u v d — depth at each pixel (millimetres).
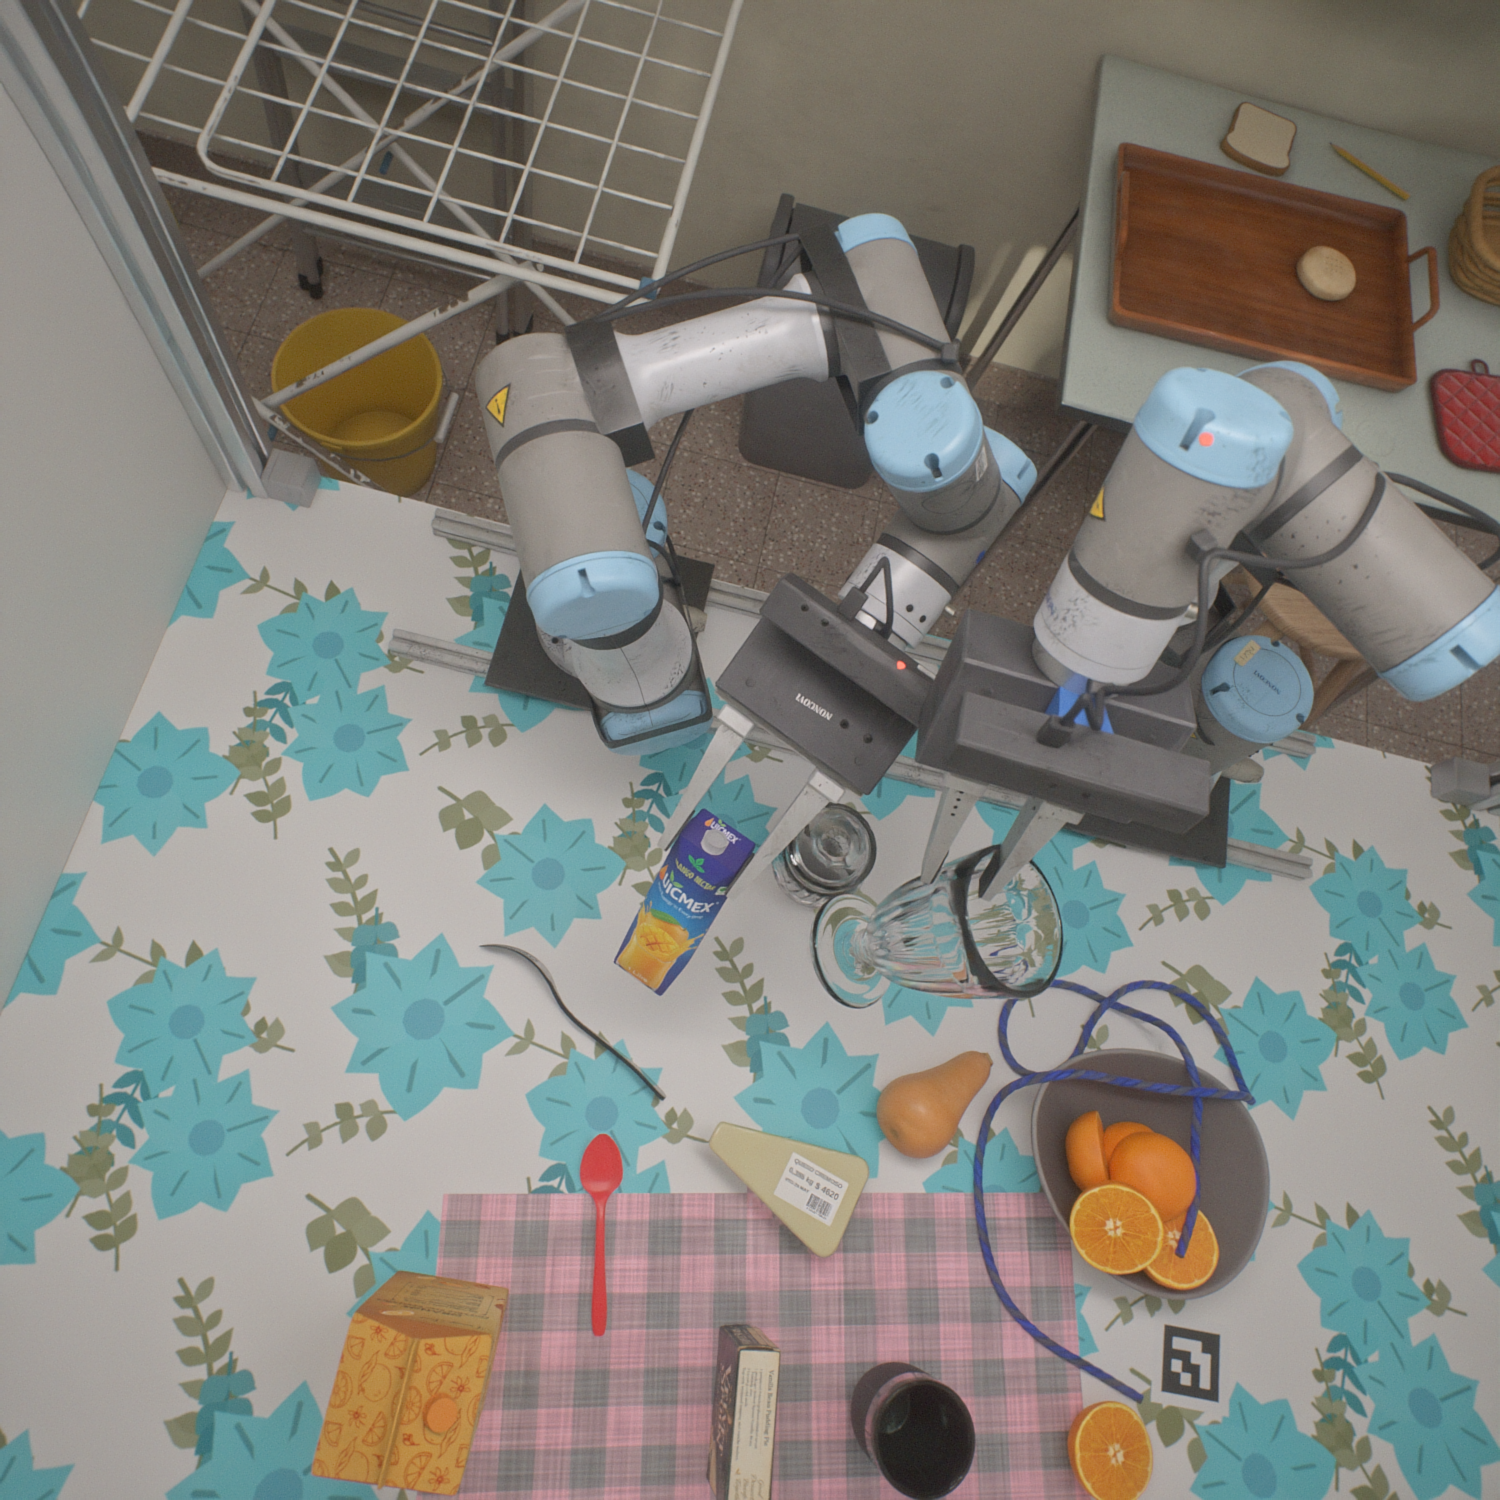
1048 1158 946
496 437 653
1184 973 1065
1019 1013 1029
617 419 650
